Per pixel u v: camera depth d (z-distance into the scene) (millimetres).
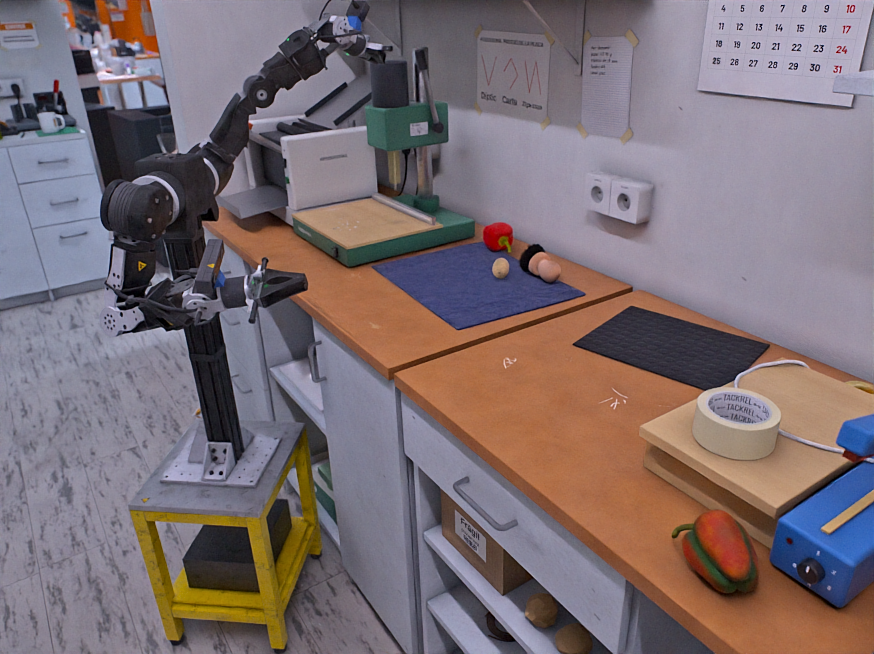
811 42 1139
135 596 1956
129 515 2265
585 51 1559
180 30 2067
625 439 1062
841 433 723
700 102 1349
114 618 1888
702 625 753
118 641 1820
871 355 1200
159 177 1339
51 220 3737
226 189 2313
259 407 2268
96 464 2518
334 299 1578
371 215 1954
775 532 802
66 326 3597
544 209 1823
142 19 13173
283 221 2135
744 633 740
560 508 926
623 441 1058
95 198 3820
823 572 754
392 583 1618
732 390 945
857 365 1225
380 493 1525
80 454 2576
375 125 1842
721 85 1294
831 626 745
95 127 4834
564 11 1581
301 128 2207
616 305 1511
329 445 1743
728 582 762
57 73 4058
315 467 2309
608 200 1563
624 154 1545
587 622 965
